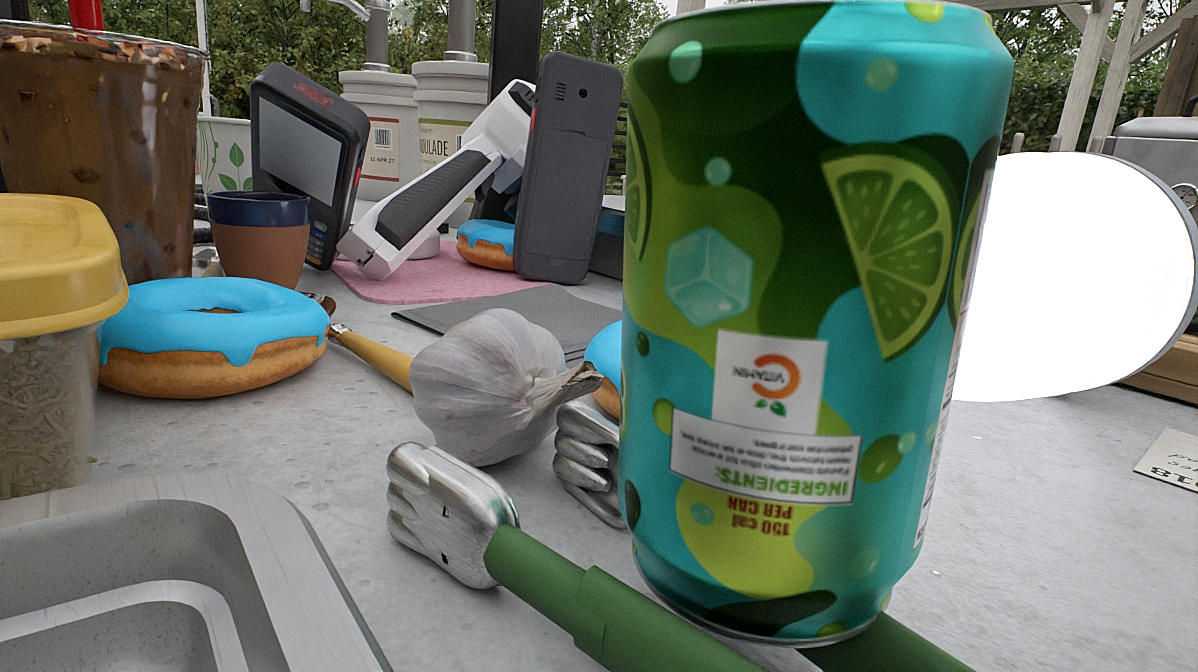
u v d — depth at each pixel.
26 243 0.182
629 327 0.125
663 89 0.103
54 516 0.113
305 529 0.116
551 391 0.198
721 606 0.123
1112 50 4.189
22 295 0.137
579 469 0.210
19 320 0.137
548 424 0.220
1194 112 2.291
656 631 0.122
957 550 0.200
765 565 0.113
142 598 0.120
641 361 0.121
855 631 0.125
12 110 0.258
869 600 0.120
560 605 0.137
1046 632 0.166
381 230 0.452
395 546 0.178
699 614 0.128
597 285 0.544
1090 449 0.290
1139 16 4.057
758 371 0.104
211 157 0.496
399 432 0.246
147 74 0.272
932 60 0.088
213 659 0.110
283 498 0.125
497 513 0.153
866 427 0.105
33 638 0.110
